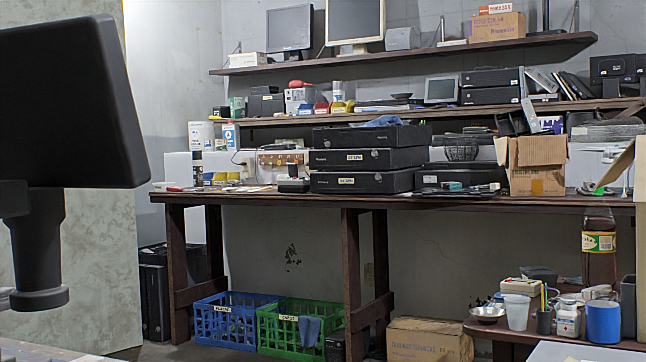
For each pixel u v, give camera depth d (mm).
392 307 3295
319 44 4178
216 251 3792
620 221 2800
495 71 3364
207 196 3254
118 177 478
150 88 3979
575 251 2900
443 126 3809
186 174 3995
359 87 4060
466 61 3712
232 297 3890
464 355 2999
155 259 3607
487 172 2755
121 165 473
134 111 476
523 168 2563
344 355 3025
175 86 4164
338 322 3537
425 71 3838
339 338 3046
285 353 3242
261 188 3305
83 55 456
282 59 4326
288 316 3213
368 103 3758
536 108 3257
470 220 3127
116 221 3416
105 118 465
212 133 4106
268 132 4426
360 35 3871
